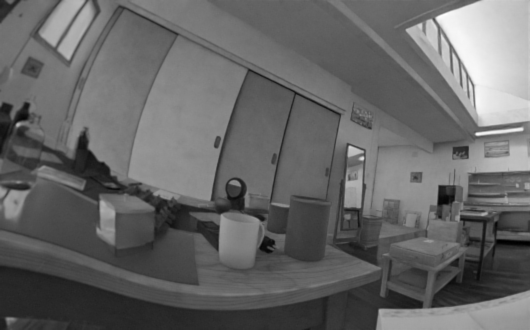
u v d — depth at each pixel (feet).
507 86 12.708
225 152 6.055
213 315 0.568
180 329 0.354
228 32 5.982
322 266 1.277
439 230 6.424
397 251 4.985
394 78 9.943
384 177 22.763
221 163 5.886
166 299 0.325
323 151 9.766
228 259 0.831
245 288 0.695
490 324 0.461
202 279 0.586
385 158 23.556
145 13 3.105
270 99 7.706
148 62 3.692
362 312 3.682
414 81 9.205
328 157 9.966
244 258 0.890
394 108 13.439
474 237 9.308
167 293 0.345
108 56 2.135
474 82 15.451
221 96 5.992
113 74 2.464
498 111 13.740
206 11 5.151
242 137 6.640
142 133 3.552
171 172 4.312
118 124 2.776
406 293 4.286
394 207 19.489
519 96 12.877
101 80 2.008
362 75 10.008
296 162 8.520
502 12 6.912
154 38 3.755
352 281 1.179
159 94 4.100
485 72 12.839
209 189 5.324
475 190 15.961
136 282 0.234
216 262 0.818
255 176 6.875
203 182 5.191
